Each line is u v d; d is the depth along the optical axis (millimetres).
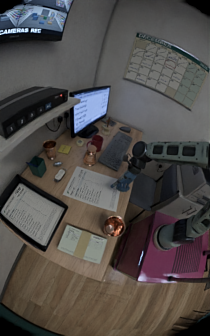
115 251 993
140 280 402
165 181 854
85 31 366
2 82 221
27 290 438
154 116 1004
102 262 384
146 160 463
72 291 602
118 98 1009
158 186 1525
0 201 398
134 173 473
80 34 363
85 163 720
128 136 1000
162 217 704
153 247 554
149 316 344
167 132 1059
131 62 702
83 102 638
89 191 608
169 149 348
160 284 714
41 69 359
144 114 1031
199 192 813
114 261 855
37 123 266
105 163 734
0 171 403
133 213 1329
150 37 451
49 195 490
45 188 556
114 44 608
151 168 1481
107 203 584
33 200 488
